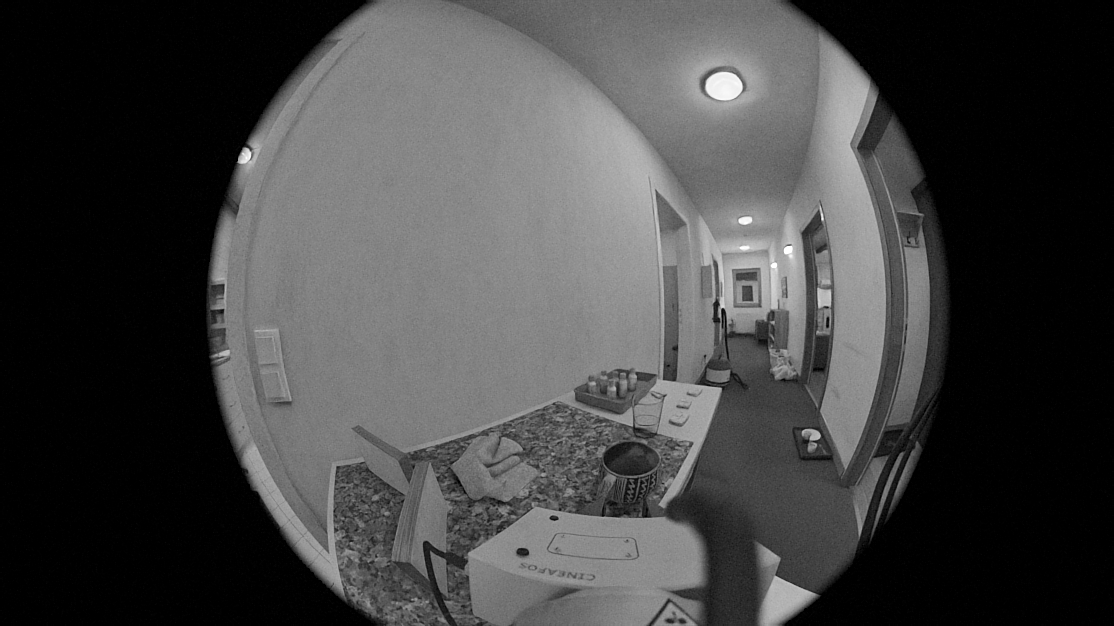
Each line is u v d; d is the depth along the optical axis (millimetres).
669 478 316
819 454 742
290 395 157
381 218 342
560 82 743
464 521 210
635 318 1210
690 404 597
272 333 134
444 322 479
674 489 286
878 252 403
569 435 502
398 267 387
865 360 561
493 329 584
